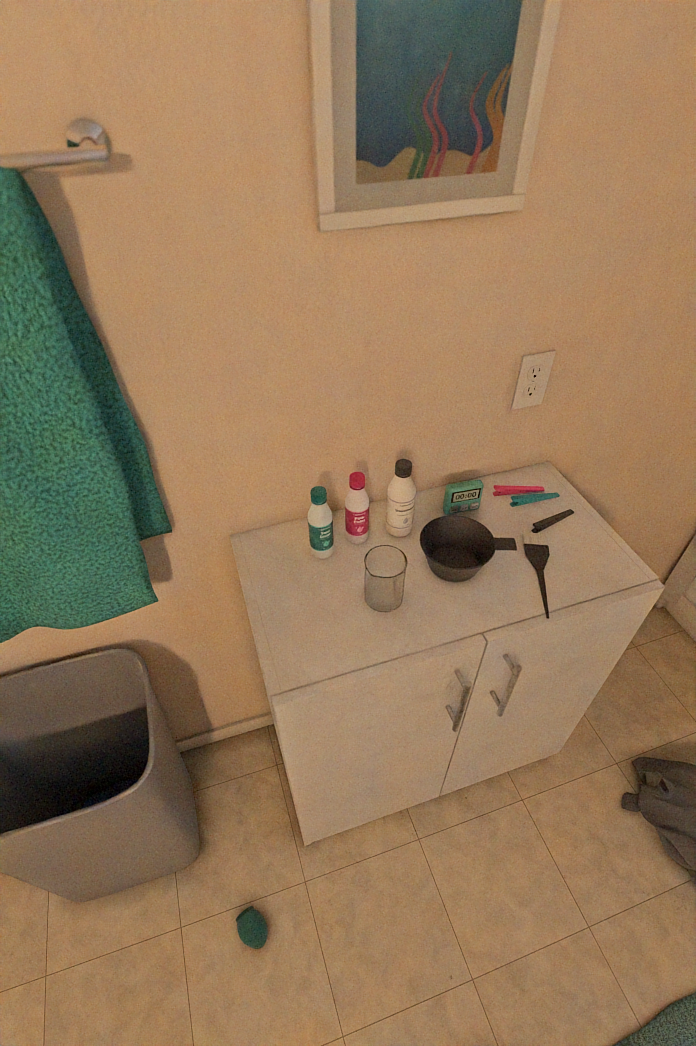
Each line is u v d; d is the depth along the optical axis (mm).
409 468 961
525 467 1212
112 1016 1168
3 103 560
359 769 1104
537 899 1315
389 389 962
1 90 553
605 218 867
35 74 553
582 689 1201
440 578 992
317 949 1251
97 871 1173
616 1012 1164
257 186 686
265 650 889
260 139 653
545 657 1017
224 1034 1147
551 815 1449
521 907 1304
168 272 722
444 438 1083
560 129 753
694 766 1454
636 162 820
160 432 878
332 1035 1145
